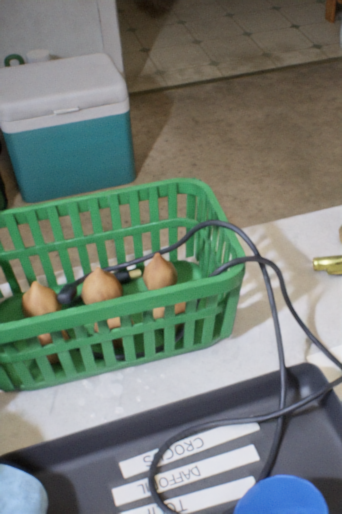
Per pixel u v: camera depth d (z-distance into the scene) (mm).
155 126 2531
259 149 2411
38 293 726
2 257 749
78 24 2440
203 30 3157
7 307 773
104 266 795
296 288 802
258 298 790
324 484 611
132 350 692
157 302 640
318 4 3378
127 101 2086
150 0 3428
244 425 654
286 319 765
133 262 779
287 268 827
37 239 751
